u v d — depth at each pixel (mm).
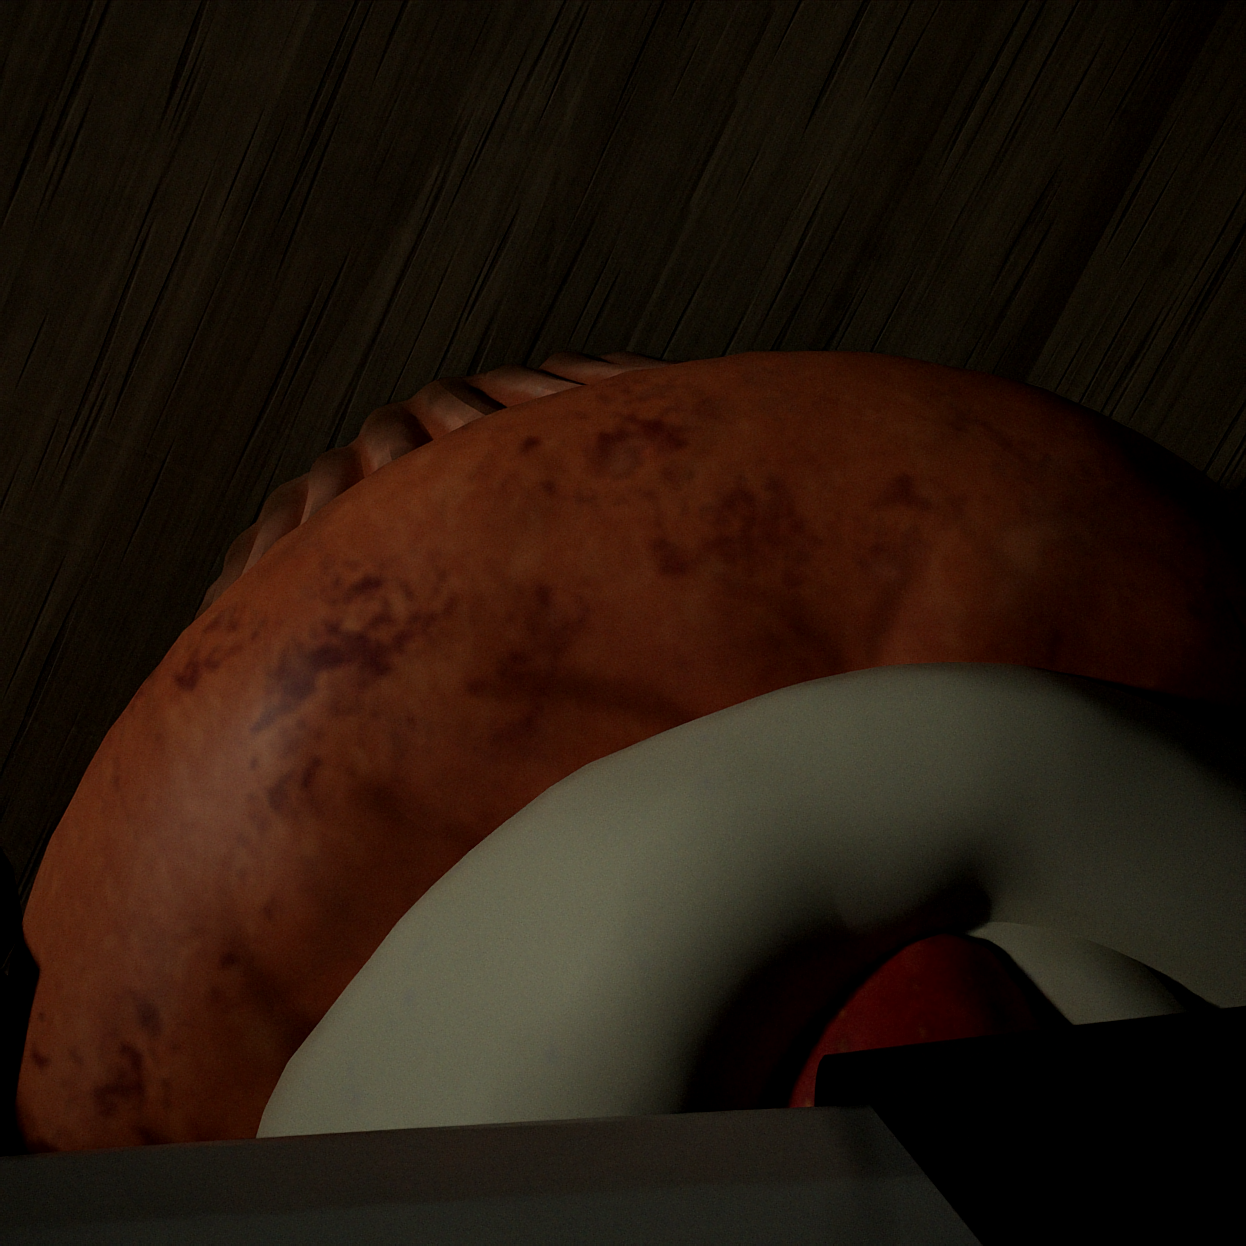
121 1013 91
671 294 137
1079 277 144
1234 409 151
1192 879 85
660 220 135
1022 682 85
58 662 137
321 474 124
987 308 143
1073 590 92
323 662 89
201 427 133
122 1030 91
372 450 121
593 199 133
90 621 136
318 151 128
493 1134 55
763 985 79
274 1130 85
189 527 135
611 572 90
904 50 135
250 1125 91
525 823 84
